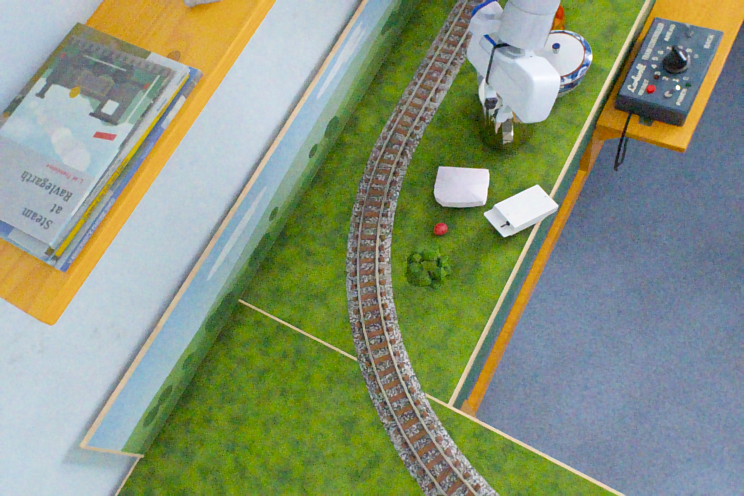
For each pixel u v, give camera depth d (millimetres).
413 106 1274
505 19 918
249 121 1071
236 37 676
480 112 1135
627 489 1680
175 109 647
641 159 2032
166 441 1120
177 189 980
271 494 1042
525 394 1831
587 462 1726
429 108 1263
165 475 1096
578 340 1856
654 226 1937
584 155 1378
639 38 1309
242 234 1125
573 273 1937
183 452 1105
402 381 1055
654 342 1807
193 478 1083
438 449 999
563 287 1927
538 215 1083
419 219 1177
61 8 710
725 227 1888
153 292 1022
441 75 1280
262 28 1013
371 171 1237
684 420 1713
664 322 1822
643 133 1224
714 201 1926
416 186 1206
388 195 1206
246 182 1128
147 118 627
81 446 974
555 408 1798
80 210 604
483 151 1202
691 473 1662
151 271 999
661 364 1780
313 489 1030
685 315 1817
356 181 1241
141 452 1108
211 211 1073
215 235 1069
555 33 1167
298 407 1089
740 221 1885
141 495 1092
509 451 985
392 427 1036
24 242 600
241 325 1175
